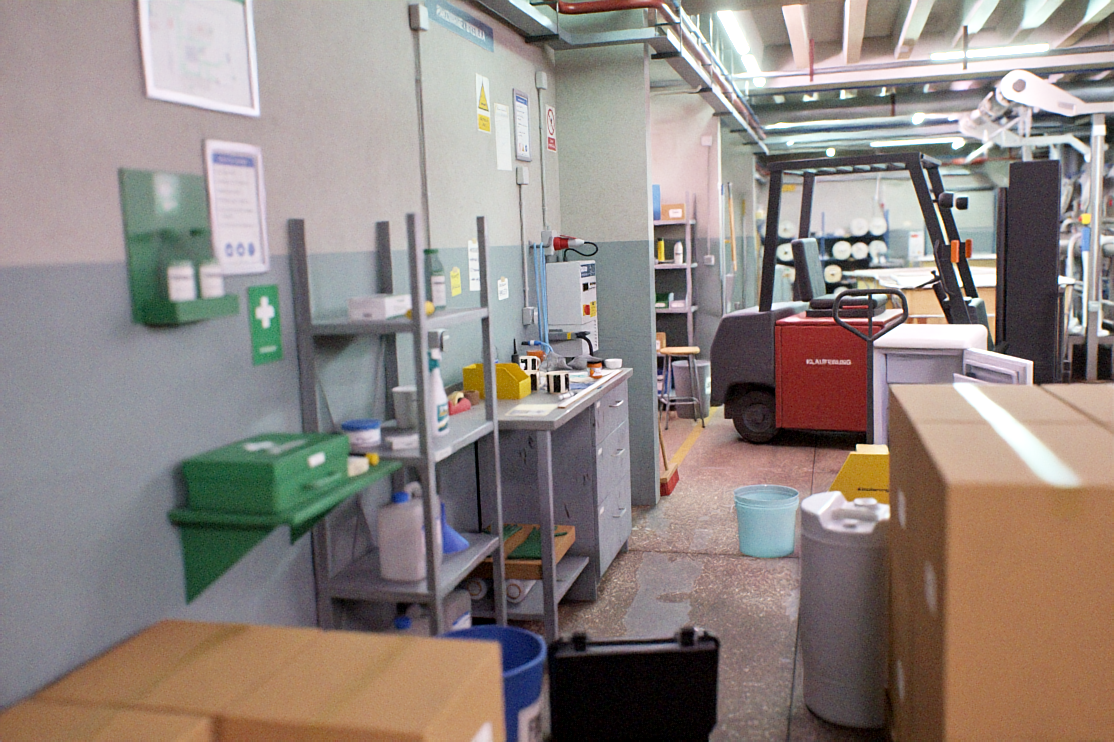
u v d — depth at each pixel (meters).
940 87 13.352
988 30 9.431
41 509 1.958
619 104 5.479
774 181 6.944
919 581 2.198
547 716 3.219
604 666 2.682
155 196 2.277
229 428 2.565
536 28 4.833
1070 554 1.716
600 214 5.588
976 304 6.741
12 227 1.891
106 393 2.133
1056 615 1.735
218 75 2.516
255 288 2.675
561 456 4.189
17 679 1.899
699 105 8.823
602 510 4.265
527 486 4.247
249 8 2.638
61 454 2.008
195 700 1.824
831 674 3.066
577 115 5.548
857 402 6.869
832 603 3.030
